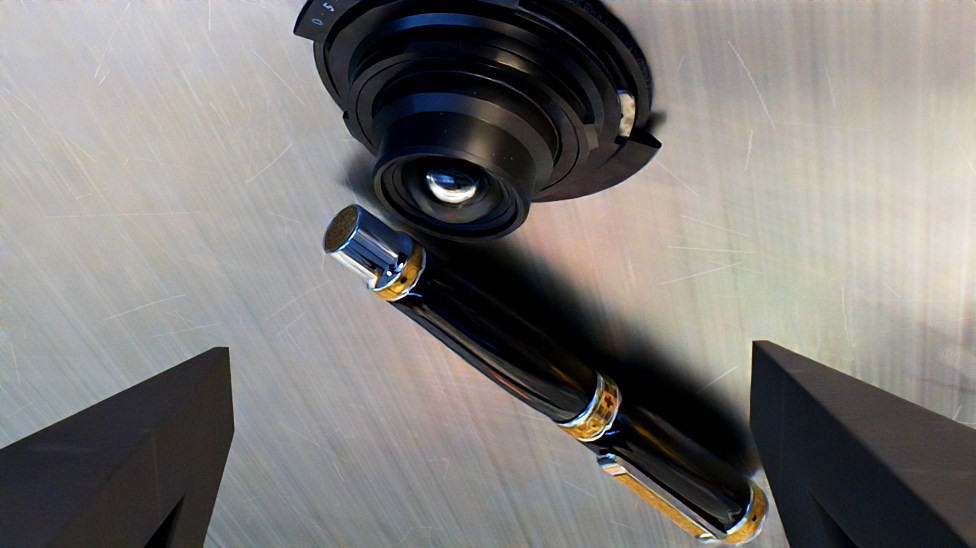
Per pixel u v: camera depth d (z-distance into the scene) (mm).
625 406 323
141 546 125
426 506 421
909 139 242
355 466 411
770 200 265
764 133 250
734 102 246
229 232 324
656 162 265
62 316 382
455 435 378
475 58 234
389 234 295
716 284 291
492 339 304
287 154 294
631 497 380
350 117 255
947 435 121
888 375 301
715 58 239
